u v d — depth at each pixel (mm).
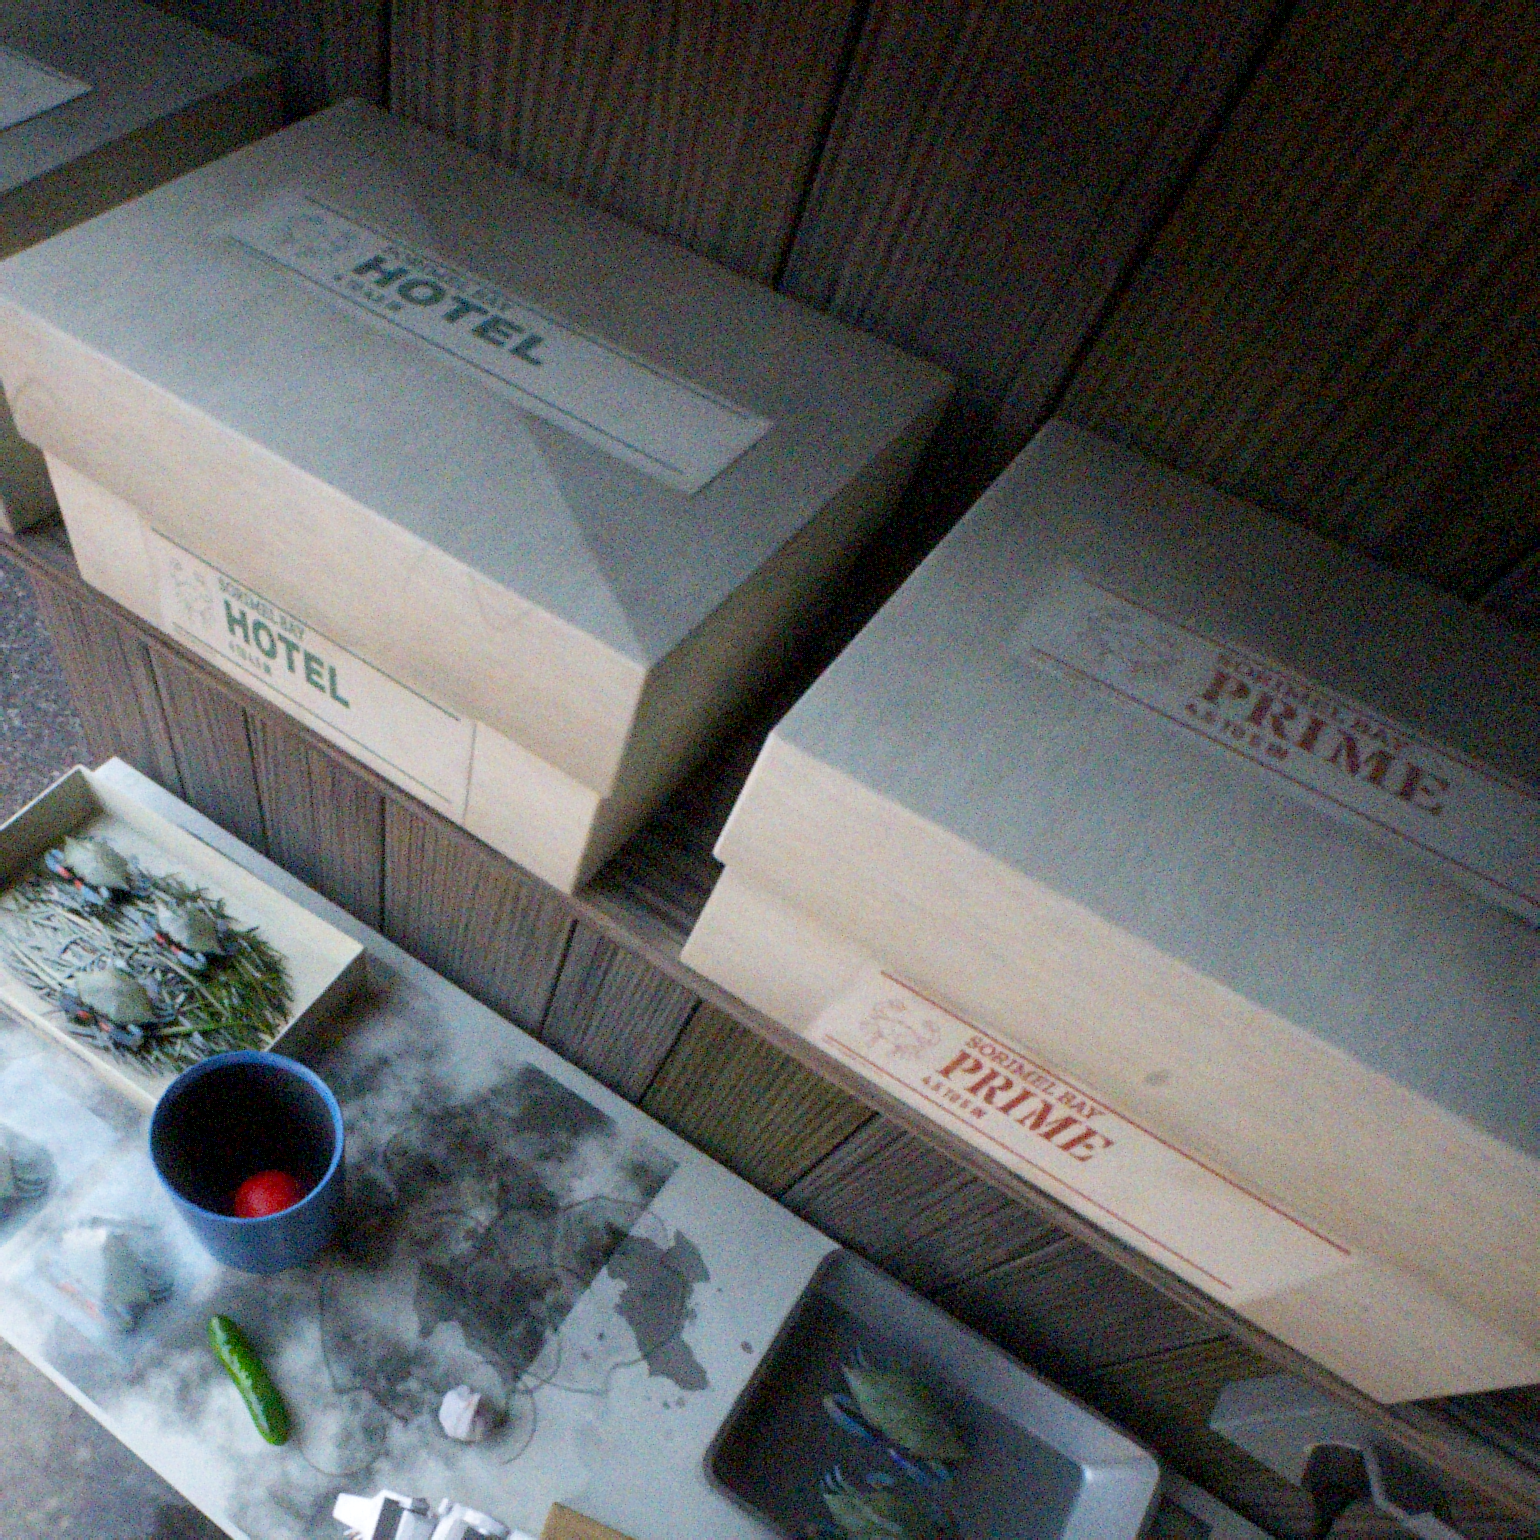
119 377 302
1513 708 272
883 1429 717
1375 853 246
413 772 363
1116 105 275
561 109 357
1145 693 265
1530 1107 217
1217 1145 259
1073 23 269
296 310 317
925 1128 339
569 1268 773
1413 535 302
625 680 264
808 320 333
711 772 389
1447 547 299
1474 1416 298
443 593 283
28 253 321
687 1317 762
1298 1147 244
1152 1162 283
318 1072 831
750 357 322
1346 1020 224
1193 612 281
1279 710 265
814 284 348
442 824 384
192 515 329
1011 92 285
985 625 273
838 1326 763
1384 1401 296
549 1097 834
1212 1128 256
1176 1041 244
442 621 291
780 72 313
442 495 282
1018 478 303
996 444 350
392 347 312
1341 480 302
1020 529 292
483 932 813
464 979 894
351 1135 809
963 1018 287
